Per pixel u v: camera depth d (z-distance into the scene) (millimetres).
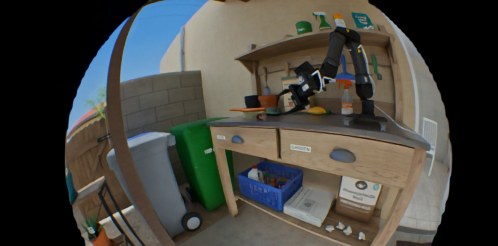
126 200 1284
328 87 854
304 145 546
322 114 761
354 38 351
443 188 613
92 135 823
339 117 665
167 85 1494
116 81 407
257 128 682
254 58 1037
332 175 1064
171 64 2517
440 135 1101
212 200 1324
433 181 944
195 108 1887
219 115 1809
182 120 1783
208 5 1172
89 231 182
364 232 652
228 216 1302
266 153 698
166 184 910
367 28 371
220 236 1068
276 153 656
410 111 499
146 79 1252
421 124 1617
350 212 783
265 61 1094
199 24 1450
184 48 1932
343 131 419
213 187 1300
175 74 1522
